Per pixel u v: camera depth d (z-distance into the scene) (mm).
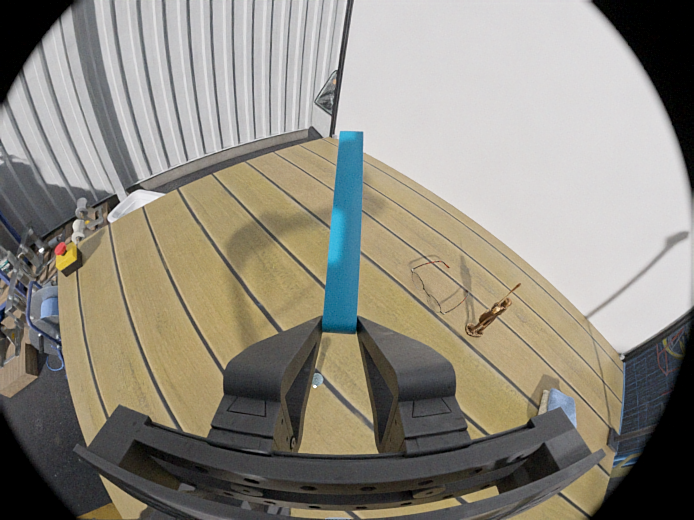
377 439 84
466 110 598
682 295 220
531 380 414
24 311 715
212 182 742
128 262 495
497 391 400
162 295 458
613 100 254
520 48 369
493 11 348
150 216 609
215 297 478
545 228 582
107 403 285
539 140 478
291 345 89
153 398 321
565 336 497
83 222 1183
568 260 552
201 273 511
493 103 524
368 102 840
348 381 404
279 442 58
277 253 576
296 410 89
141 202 1332
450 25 459
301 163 870
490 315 429
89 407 265
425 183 860
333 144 1017
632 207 325
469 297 557
